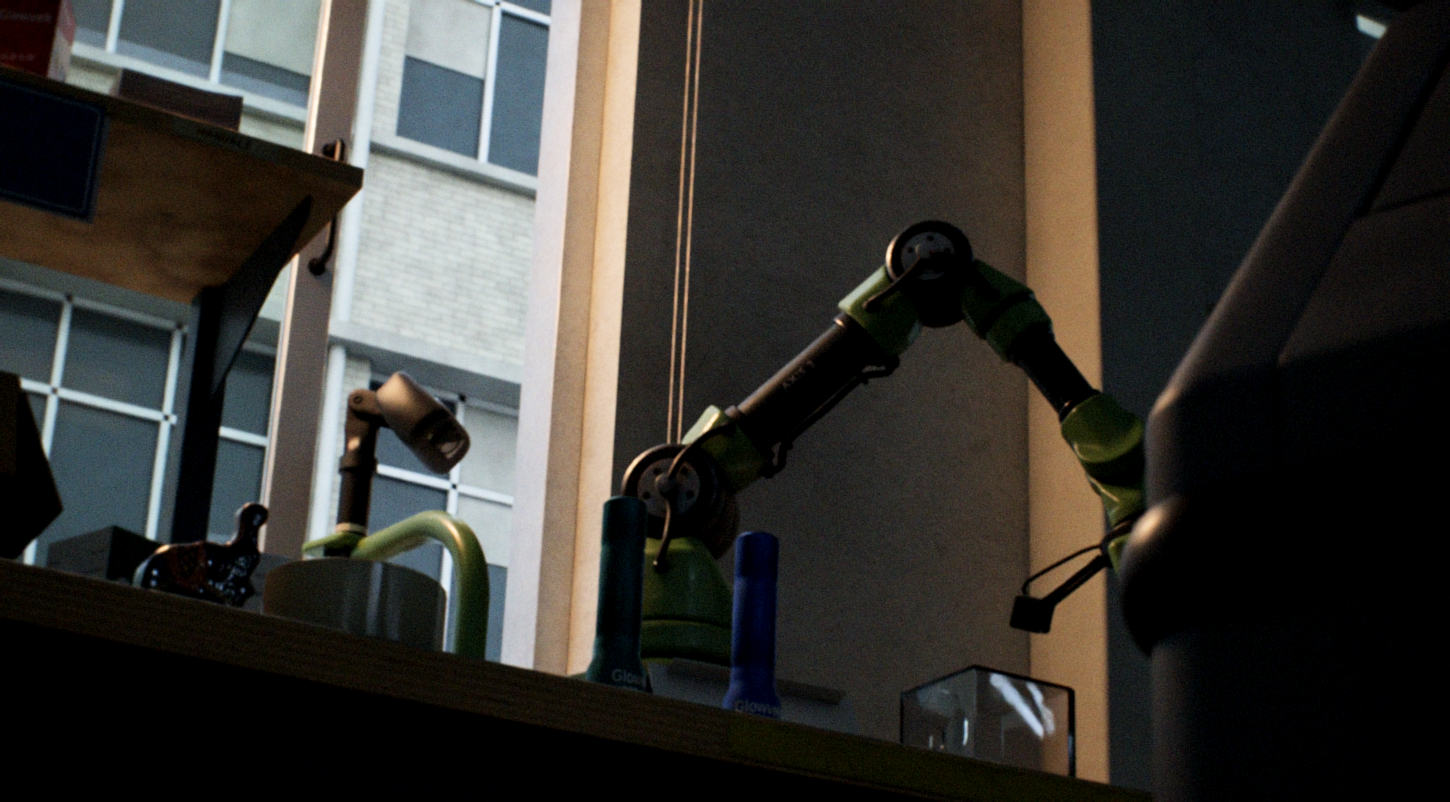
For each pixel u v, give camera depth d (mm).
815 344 1843
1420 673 494
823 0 2586
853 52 2584
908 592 2391
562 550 2285
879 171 2548
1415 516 499
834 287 2467
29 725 1172
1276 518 519
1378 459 511
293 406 2200
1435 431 510
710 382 2351
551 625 2253
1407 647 497
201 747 1214
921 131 2597
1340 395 527
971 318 1826
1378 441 517
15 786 1438
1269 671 515
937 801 1377
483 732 1278
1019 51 2712
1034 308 1814
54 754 1363
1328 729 502
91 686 1194
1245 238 2803
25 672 1179
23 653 1186
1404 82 679
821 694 1613
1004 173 2639
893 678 2349
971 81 2659
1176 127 2625
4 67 1702
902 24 2634
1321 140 673
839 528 2374
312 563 1270
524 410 2382
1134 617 545
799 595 2324
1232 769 513
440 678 1243
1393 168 619
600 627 1362
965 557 2441
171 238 1907
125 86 1808
